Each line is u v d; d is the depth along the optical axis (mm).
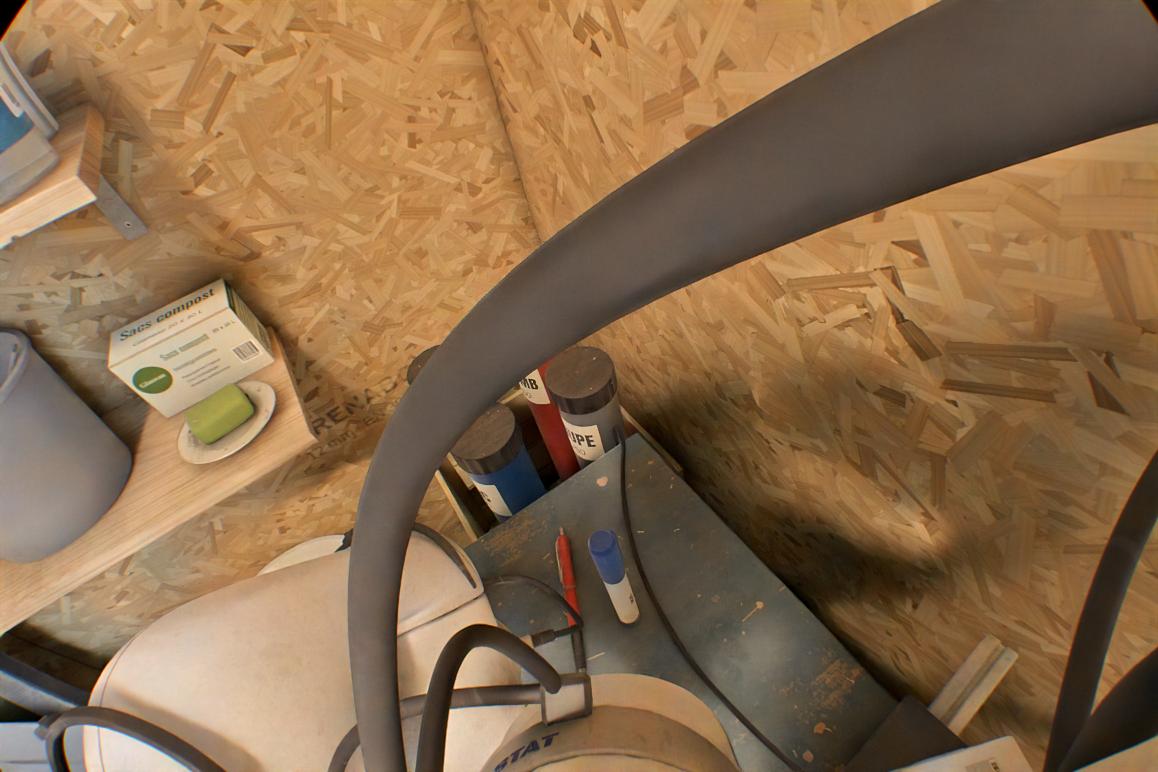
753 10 334
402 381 929
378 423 951
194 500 575
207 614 175
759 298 489
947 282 322
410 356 909
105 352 666
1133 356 257
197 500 576
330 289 774
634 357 832
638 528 506
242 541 936
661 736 125
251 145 628
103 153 561
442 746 89
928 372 371
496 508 774
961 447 381
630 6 425
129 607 887
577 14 489
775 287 462
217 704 157
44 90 507
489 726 238
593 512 525
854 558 590
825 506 584
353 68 639
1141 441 274
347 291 789
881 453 459
